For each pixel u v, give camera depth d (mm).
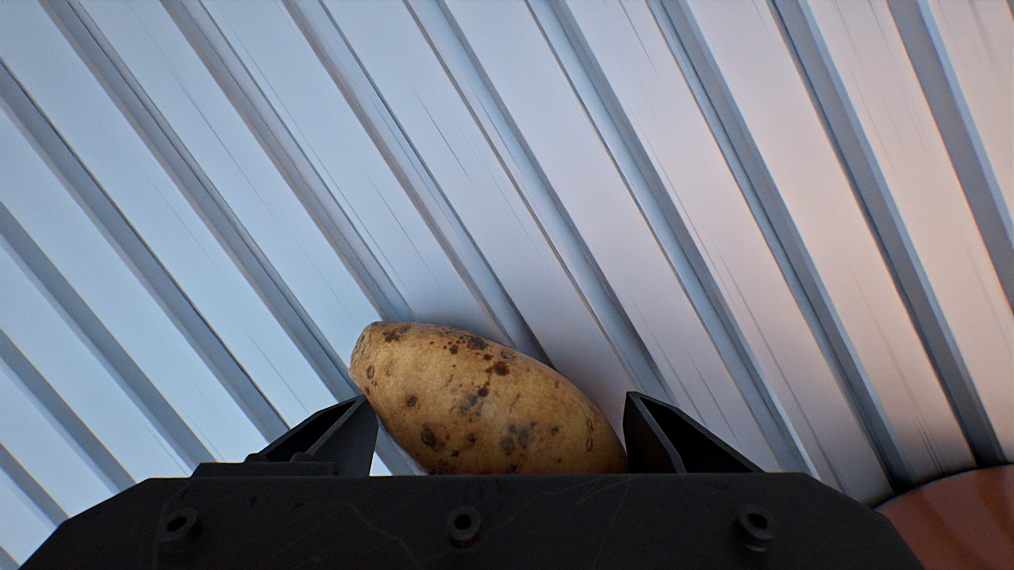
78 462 165
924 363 159
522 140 144
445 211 160
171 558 56
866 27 137
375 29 137
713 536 57
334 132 143
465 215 148
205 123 142
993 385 161
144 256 158
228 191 146
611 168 145
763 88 141
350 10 136
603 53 138
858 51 139
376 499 62
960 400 170
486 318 155
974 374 160
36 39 137
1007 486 150
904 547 55
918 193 147
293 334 157
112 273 151
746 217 149
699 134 143
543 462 113
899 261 159
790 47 149
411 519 60
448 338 124
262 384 160
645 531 57
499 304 166
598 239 150
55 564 56
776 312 155
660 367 159
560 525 58
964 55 139
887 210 151
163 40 137
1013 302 164
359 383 128
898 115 142
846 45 138
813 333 158
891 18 137
